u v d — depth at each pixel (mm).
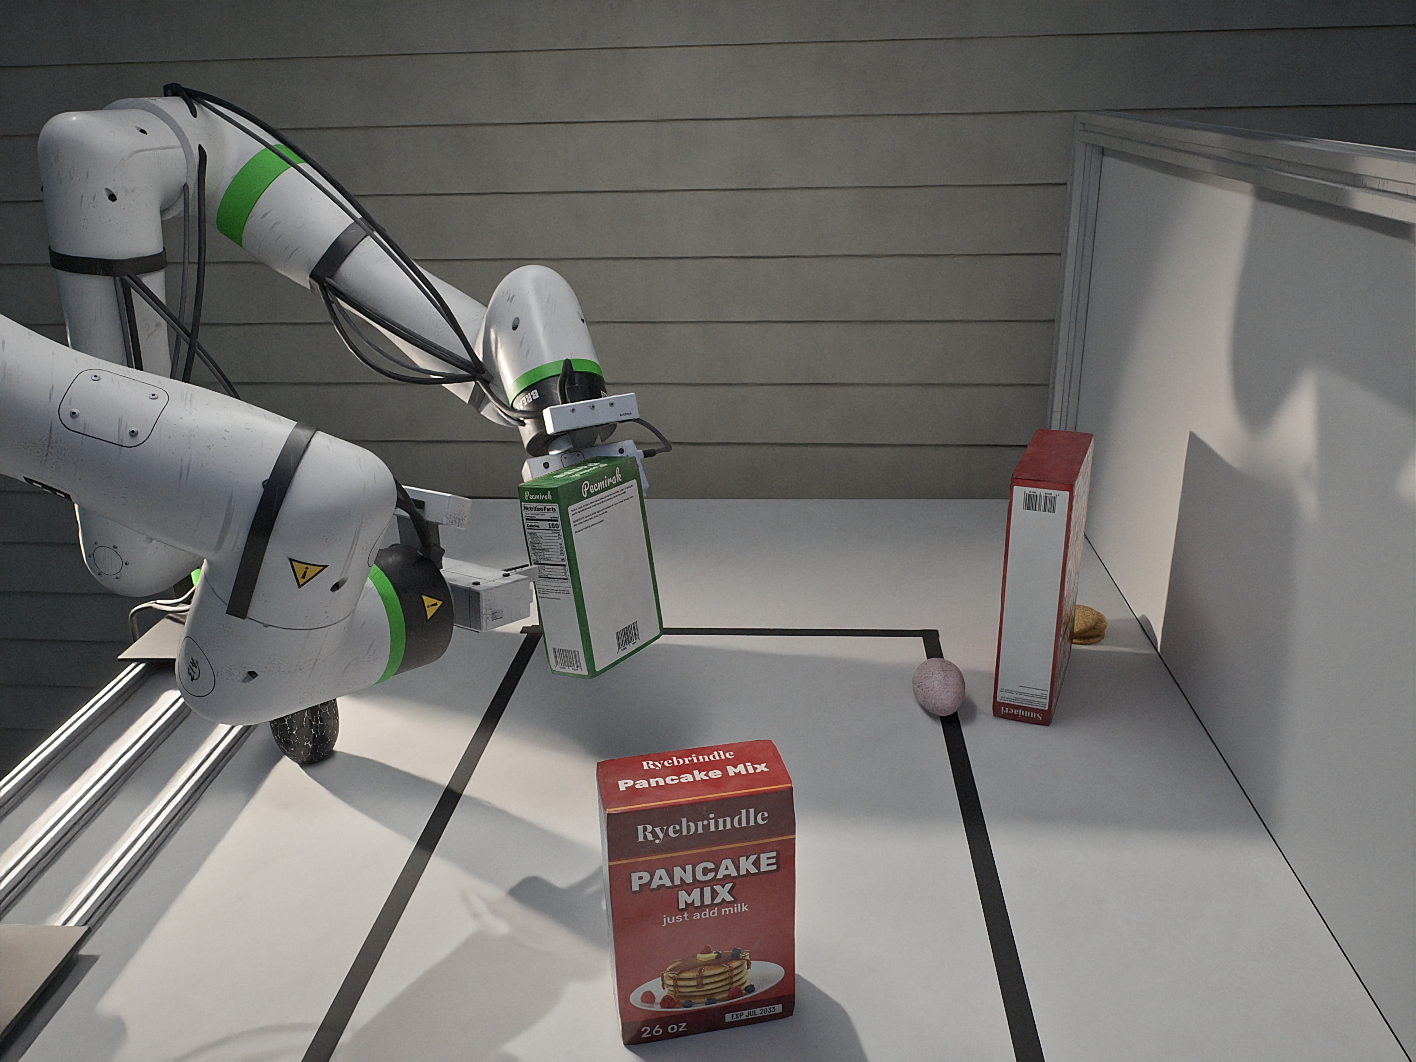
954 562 1710
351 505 720
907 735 1271
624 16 1875
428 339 1293
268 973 955
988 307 1990
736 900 841
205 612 758
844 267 1995
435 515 895
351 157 2009
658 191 1980
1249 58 1805
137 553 1248
